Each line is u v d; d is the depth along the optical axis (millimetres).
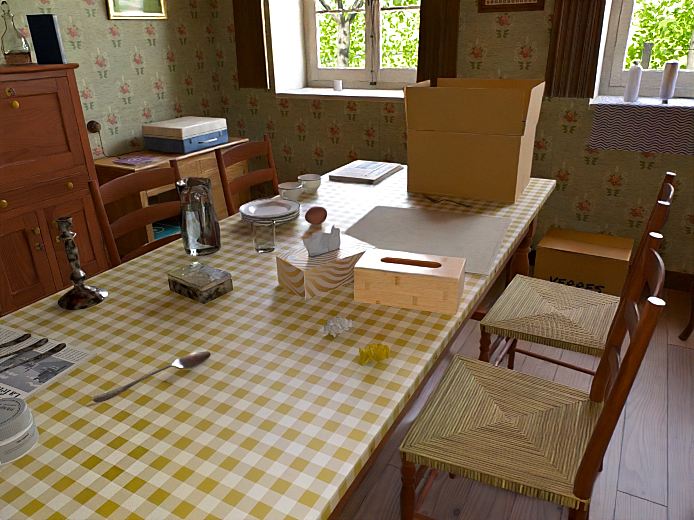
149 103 3365
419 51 2994
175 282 1250
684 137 2616
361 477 941
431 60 2986
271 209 1758
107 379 956
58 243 2578
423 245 1509
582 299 1852
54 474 750
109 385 940
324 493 708
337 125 3528
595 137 2806
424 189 1980
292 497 703
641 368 2226
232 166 3525
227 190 2201
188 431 825
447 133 1865
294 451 780
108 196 1776
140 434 822
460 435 1248
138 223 1890
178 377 957
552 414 1307
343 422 836
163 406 883
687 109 2571
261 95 3734
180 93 3571
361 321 1125
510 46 2852
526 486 1107
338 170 2281
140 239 3042
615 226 2921
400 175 2250
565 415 1302
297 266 1217
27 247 2453
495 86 2036
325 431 818
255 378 948
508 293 1907
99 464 766
